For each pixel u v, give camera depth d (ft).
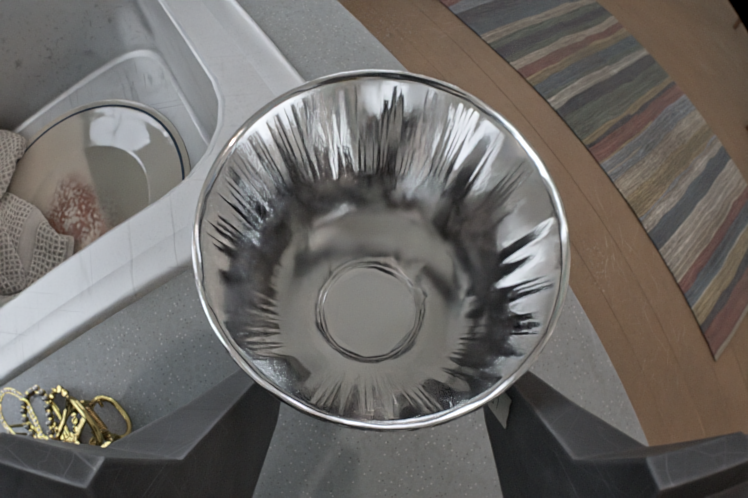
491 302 0.374
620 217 3.568
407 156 0.402
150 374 0.620
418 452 0.557
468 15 4.296
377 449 0.564
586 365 0.555
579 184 3.694
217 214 0.331
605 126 3.795
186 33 0.772
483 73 4.091
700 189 3.493
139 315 0.644
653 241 3.445
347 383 0.373
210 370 0.613
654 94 3.842
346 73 0.328
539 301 0.294
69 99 1.588
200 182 0.678
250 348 0.308
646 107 3.808
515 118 3.927
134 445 0.255
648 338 3.258
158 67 1.566
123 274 0.650
